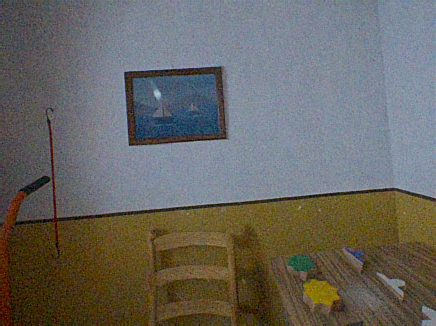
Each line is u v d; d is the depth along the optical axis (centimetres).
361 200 91.4
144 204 86.4
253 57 90.5
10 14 85.4
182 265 86.7
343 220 90.7
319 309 50.9
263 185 89.2
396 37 85.4
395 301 52.5
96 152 86.0
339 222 90.6
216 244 82.5
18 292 82.9
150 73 86.4
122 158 86.4
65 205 84.8
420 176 78.7
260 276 88.3
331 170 91.0
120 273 85.2
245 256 88.2
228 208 88.2
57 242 81.9
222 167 88.5
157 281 80.7
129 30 87.9
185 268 82.0
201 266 81.9
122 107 86.9
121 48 87.6
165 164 87.3
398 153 88.6
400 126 86.5
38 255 83.7
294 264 66.6
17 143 84.4
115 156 86.3
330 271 66.2
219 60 89.7
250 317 87.5
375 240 91.3
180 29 89.1
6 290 63.2
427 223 77.2
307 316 50.0
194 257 87.0
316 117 91.2
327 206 90.5
